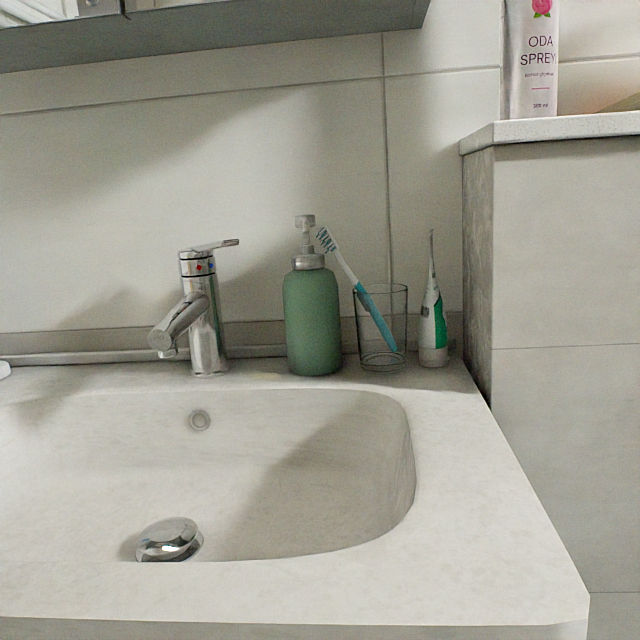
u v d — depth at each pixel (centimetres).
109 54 62.3
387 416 56.9
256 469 62.3
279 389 61.3
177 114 66.1
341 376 62.7
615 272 49.9
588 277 50.2
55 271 72.9
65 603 29.2
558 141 47.4
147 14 49.6
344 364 67.0
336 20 56.2
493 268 50.8
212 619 27.5
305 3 50.4
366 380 60.8
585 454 54.8
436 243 67.4
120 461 64.2
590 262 49.8
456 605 27.2
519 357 52.8
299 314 61.5
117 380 67.0
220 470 62.8
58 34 53.7
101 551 52.0
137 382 65.7
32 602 29.4
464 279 66.5
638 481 55.0
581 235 49.3
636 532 56.6
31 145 68.7
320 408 60.9
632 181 47.7
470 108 62.9
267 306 71.5
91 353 74.3
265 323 72.1
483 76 61.9
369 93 63.5
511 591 27.9
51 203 70.5
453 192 65.6
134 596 29.5
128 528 55.5
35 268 73.1
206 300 62.7
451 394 55.0
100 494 61.7
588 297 50.7
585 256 49.7
